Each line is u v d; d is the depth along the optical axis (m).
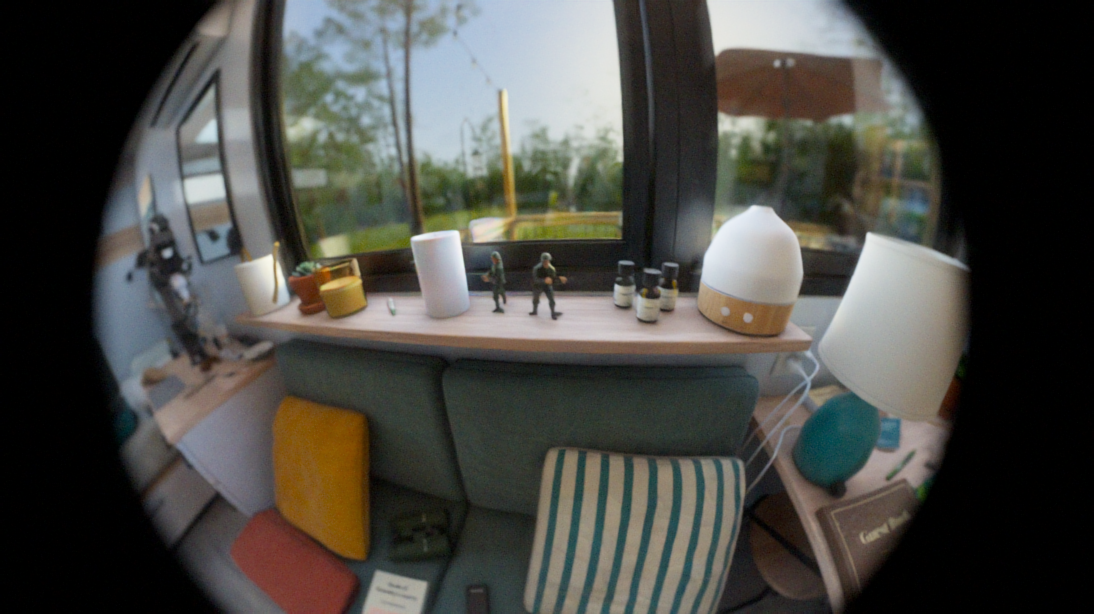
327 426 0.465
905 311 0.122
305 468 0.432
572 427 0.416
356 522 0.401
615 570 0.291
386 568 0.385
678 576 0.262
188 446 0.306
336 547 0.371
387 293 0.498
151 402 0.330
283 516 0.421
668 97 0.282
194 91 0.324
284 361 0.552
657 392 0.380
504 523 0.506
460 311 0.378
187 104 0.344
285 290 0.495
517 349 0.312
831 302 0.326
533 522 0.505
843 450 0.199
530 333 0.313
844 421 0.210
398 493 0.567
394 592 0.331
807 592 0.205
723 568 0.255
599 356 0.459
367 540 0.403
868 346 0.164
